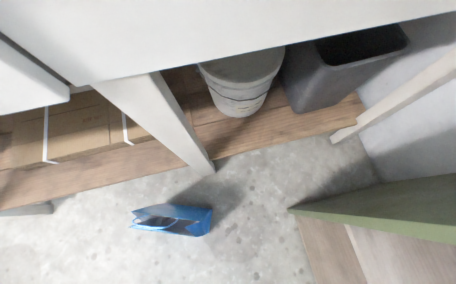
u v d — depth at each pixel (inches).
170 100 11.26
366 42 22.97
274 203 33.64
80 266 30.66
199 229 26.37
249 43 7.66
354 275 26.71
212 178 35.00
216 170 35.46
